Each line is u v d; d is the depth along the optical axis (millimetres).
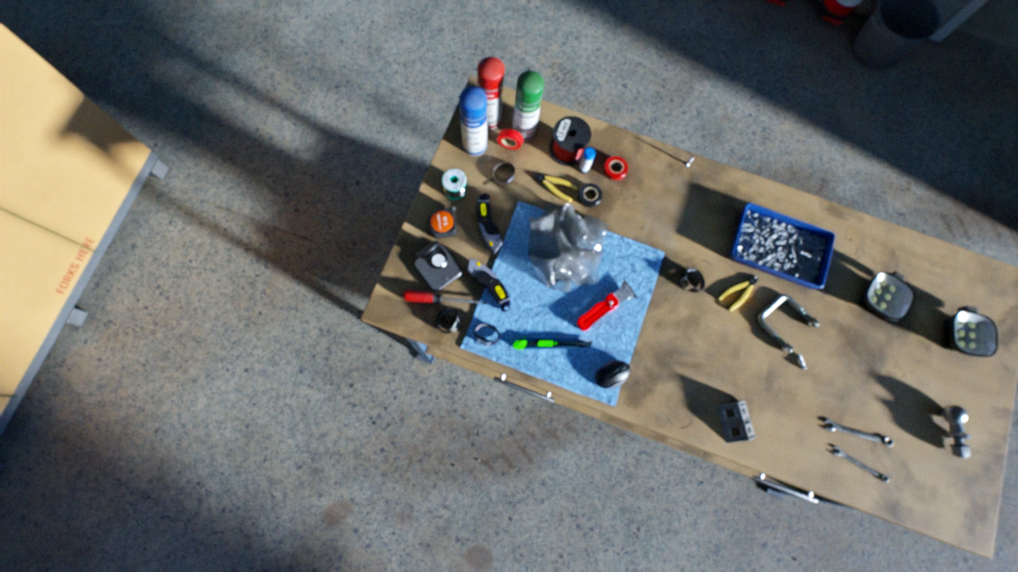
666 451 2151
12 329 1898
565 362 1331
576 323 1349
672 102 2525
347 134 2429
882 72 2603
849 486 1290
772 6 2672
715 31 2626
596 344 1345
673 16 2638
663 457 2146
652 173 1465
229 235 2299
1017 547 2111
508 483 2102
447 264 1370
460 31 2576
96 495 2042
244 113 2436
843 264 1423
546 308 1362
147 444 2091
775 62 2596
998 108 2578
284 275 2267
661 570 2048
